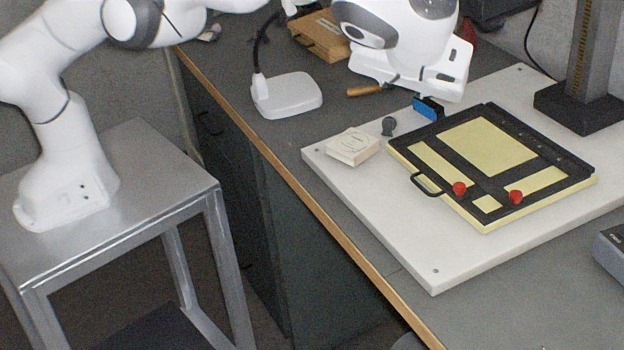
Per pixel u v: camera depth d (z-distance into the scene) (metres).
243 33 1.970
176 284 2.167
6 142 2.633
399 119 1.514
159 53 2.733
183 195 1.563
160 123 2.885
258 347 2.256
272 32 1.957
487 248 1.186
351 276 2.092
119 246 1.498
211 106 1.913
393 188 1.334
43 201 1.505
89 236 1.487
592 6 1.310
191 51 1.915
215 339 2.104
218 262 1.732
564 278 1.153
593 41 1.337
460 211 1.246
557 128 1.430
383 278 1.192
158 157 1.688
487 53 1.744
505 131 1.400
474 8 1.112
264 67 1.806
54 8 1.286
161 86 2.805
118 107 2.765
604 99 1.421
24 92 1.333
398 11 0.989
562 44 1.570
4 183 1.666
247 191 1.895
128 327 2.041
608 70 1.392
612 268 1.133
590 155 1.352
